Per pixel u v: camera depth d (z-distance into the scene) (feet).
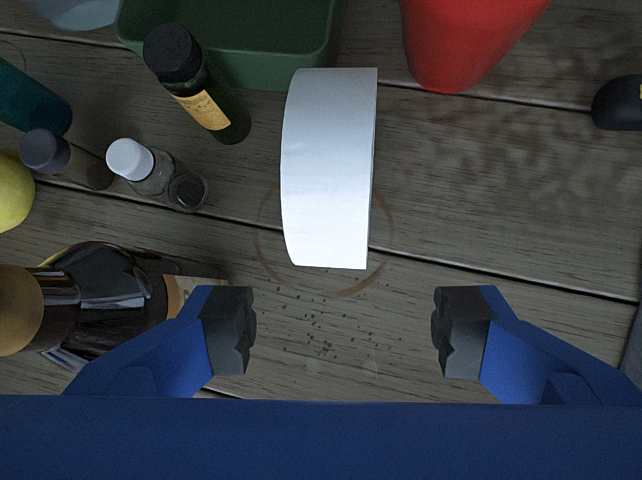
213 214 0.989
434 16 0.642
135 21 0.915
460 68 0.789
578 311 0.846
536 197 0.887
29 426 0.174
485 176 0.908
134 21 0.912
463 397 0.856
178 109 1.036
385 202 0.929
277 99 1.001
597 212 0.866
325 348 0.905
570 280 0.856
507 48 0.755
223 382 0.931
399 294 0.901
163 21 1.009
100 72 1.082
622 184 0.866
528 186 0.892
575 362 0.233
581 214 0.870
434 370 0.871
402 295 0.900
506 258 0.879
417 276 0.901
